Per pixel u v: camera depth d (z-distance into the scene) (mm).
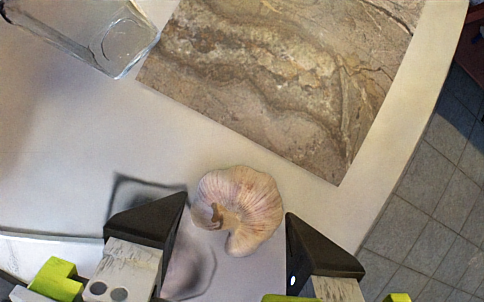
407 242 1155
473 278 1243
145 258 91
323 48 168
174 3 162
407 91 179
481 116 1097
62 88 164
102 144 172
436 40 175
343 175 180
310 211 186
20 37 156
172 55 163
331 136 176
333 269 102
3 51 156
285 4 163
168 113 172
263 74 168
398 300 93
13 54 158
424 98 180
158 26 164
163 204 130
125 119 170
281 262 190
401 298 95
